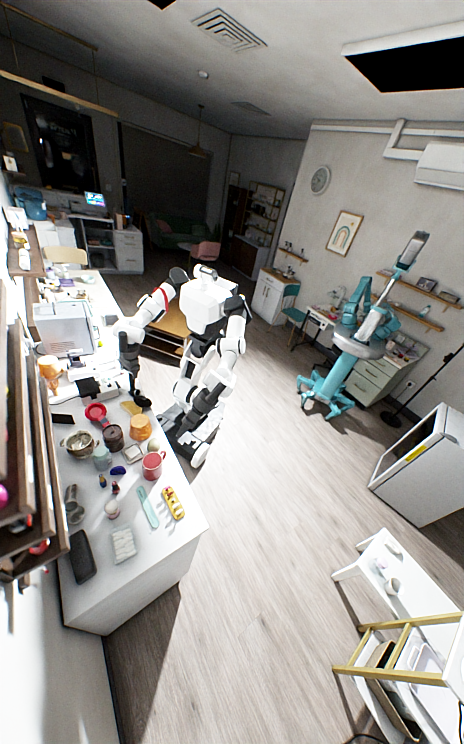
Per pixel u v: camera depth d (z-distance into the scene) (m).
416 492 1.814
